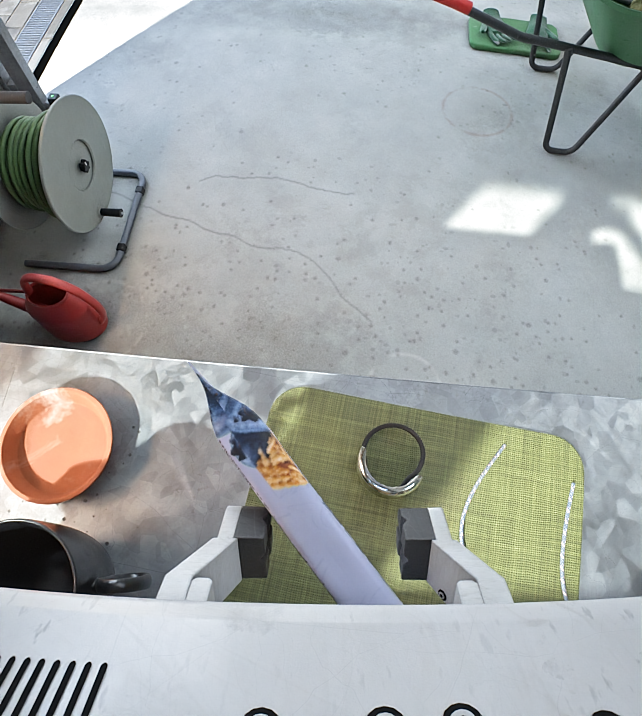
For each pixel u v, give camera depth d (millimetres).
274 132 1685
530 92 1781
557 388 1320
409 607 111
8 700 87
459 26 1936
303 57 1846
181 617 108
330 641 102
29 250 1492
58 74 1820
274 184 1592
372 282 1448
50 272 1460
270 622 107
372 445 398
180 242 1502
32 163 1168
